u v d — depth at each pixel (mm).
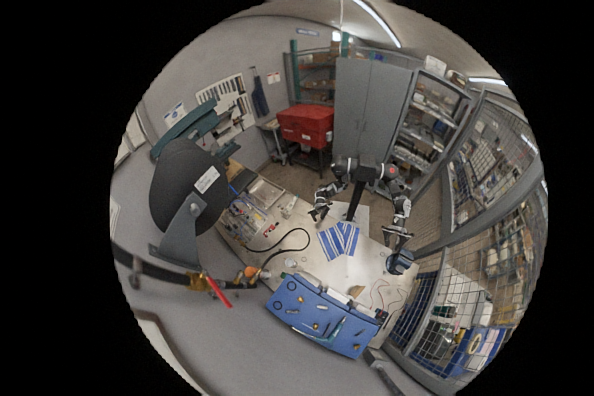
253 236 789
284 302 401
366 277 690
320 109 1476
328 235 803
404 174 1667
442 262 546
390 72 621
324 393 92
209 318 145
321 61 1196
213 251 470
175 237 174
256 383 62
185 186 196
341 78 890
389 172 667
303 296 416
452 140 761
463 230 465
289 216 871
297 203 924
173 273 107
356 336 339
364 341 326
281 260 731
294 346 259
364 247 778
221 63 462
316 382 128
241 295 357
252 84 1106
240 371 71
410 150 1382
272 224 821
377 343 482
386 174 674
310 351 269
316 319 375
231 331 164
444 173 964
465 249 1568
